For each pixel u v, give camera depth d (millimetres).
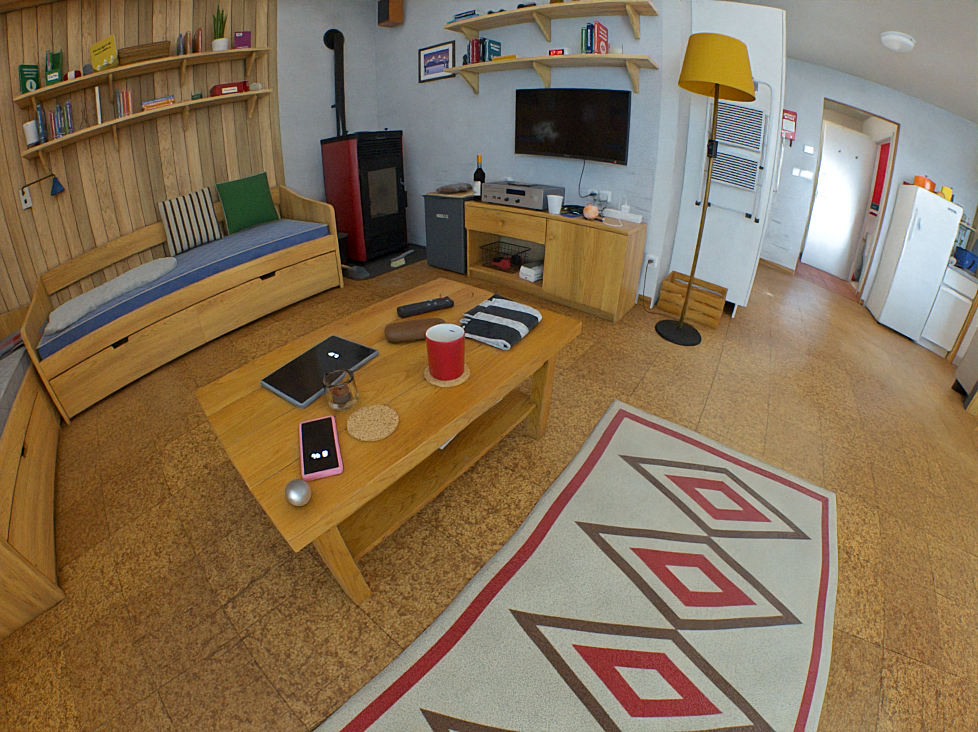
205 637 607
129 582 662
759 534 849
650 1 1121
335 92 2380
